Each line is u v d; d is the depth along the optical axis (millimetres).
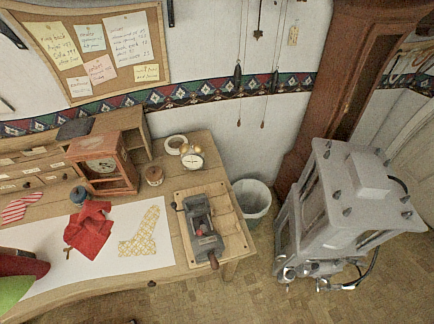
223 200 747
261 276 1217
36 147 749
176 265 593
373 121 1522
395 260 1226
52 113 693
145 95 808
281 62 881
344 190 684
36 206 688
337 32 737
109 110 795
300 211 1018
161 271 576
